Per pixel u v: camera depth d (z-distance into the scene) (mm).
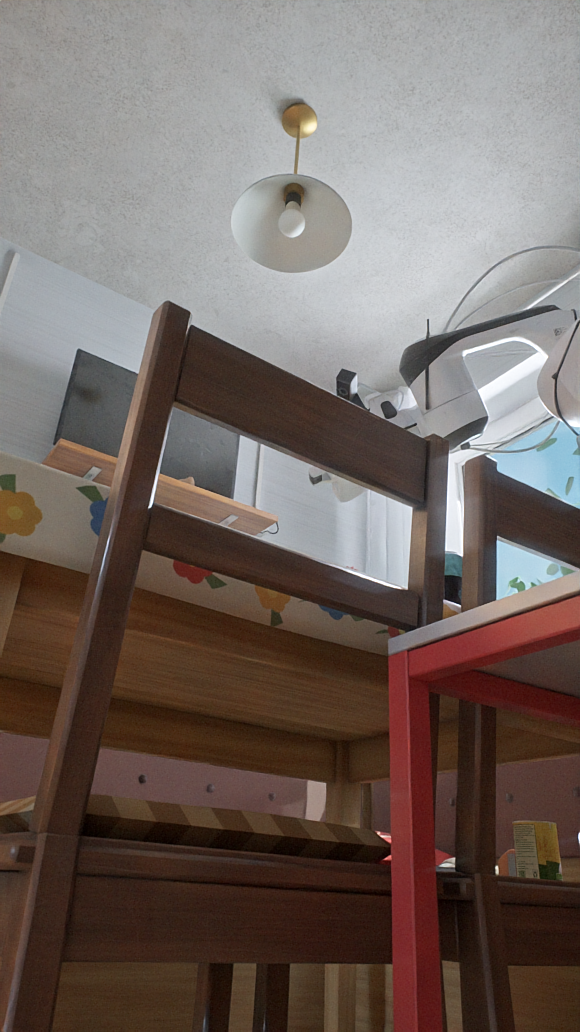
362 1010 1432
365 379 2732
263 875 568
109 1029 1224
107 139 1912
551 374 831
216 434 2247
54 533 621
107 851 508
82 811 503
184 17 1636
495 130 1834
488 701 701
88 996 1225
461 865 700
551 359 834
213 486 2162
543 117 1798
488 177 1953
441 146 1880
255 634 769
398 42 1659
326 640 749
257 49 1689
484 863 692
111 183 2031
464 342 1139
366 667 839
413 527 801
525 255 2178
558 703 741
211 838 587
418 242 2156
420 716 632
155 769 1811
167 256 2254
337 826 672
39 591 655
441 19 1612
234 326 2515
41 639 1021
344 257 2220
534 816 1667
